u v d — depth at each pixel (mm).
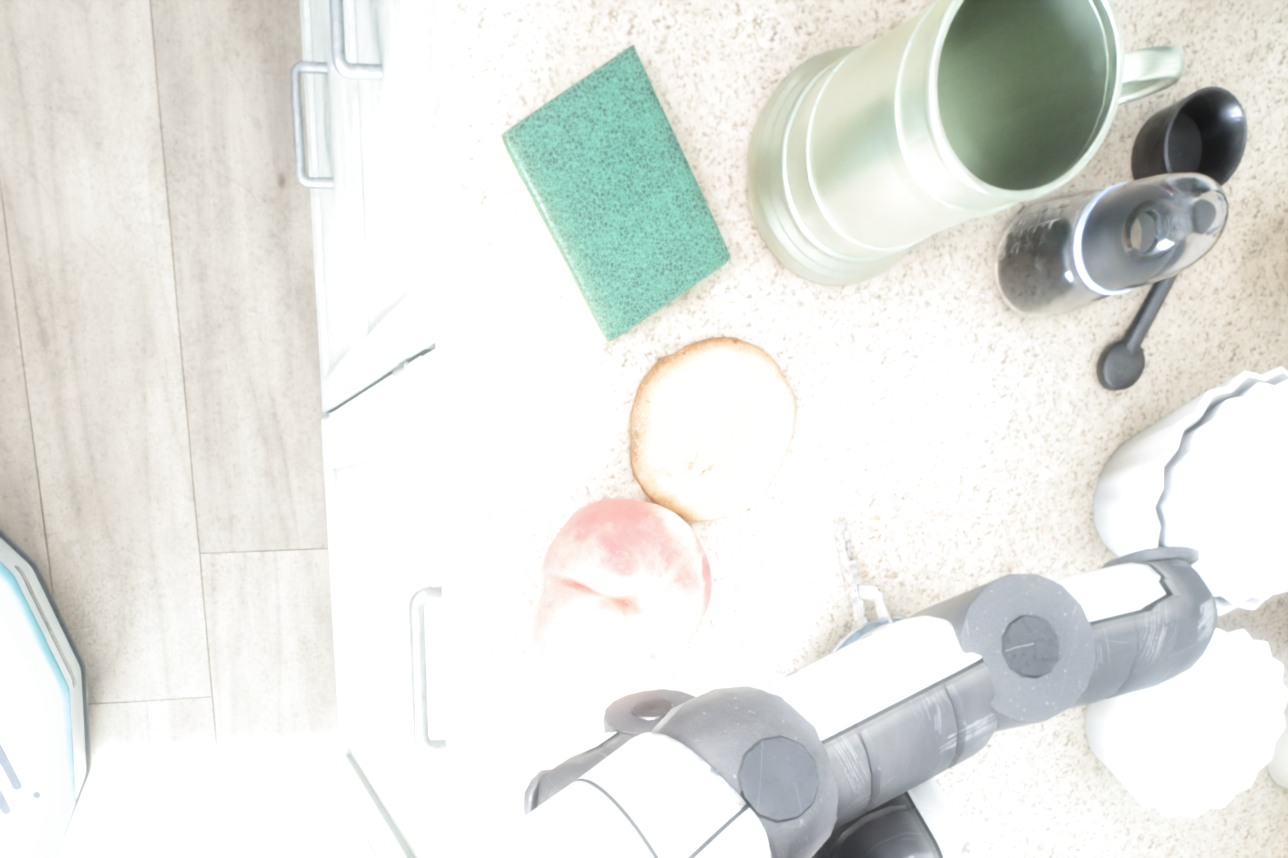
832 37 550
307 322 1372
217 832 1532
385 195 849
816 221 537
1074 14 452
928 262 591
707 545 611
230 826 1533
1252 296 632
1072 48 463
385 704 1065
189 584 1432
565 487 587
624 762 173
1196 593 187
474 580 592
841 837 192
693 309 574
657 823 162
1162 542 591
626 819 163
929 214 488
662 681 559
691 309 574
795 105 532
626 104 511
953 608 184
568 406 576
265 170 1316
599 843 161
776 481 608
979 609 179
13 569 1193
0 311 1304
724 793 166
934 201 473
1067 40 463
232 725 1494
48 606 1302
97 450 1367
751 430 584
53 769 1209
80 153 1275
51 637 1236
